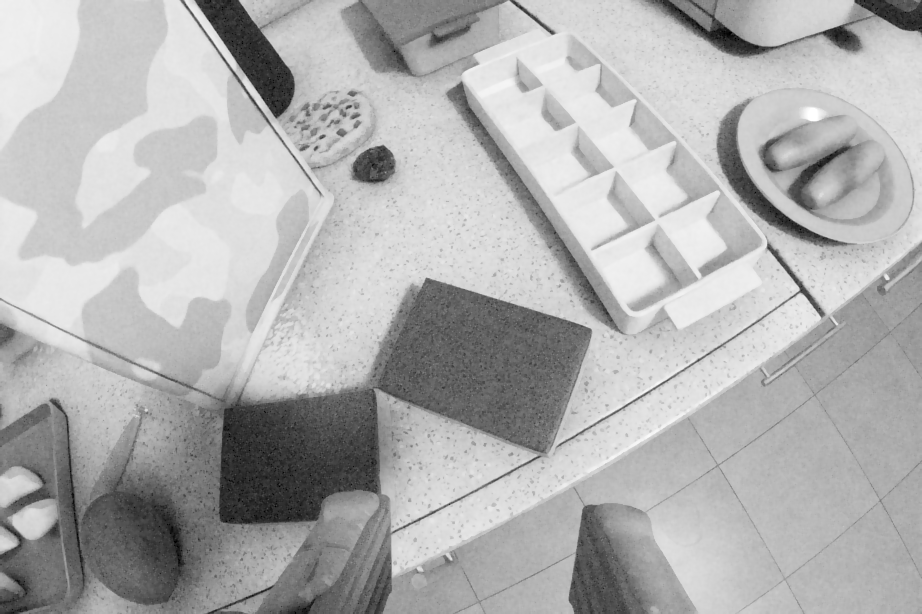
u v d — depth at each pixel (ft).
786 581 2.759
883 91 0.998
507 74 1.181
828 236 0.833
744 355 0.849
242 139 0.819
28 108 0.442
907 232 0.852
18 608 0.923
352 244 1.122
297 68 1.454
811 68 1.068
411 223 1.110
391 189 1.161
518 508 0.837
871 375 3.115
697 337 0.882
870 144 0.850
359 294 1.067
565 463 0.850
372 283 1.070
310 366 1.023
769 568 2.825
